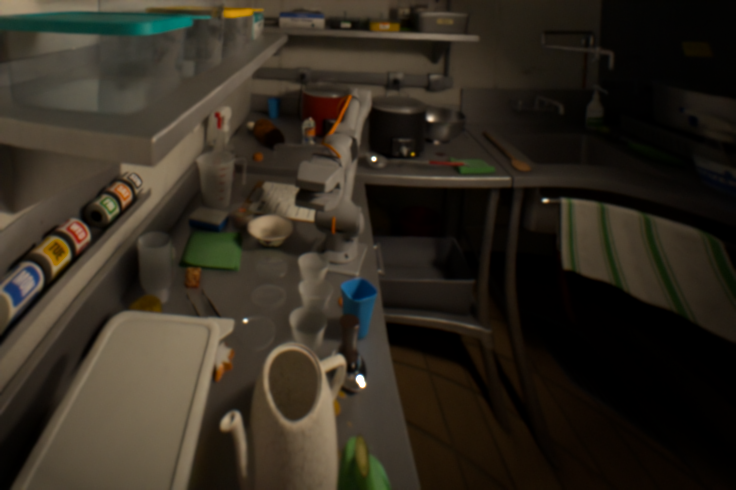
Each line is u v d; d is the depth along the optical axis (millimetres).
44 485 516
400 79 2218
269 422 546
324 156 850
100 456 516
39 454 530
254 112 2330
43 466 525
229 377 657
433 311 1583
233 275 926
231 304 820
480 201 2210
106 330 624
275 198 1326
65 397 560
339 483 465
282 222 1115
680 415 1798
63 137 387
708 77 2070
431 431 1466
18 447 625
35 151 542
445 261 1890
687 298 1362
